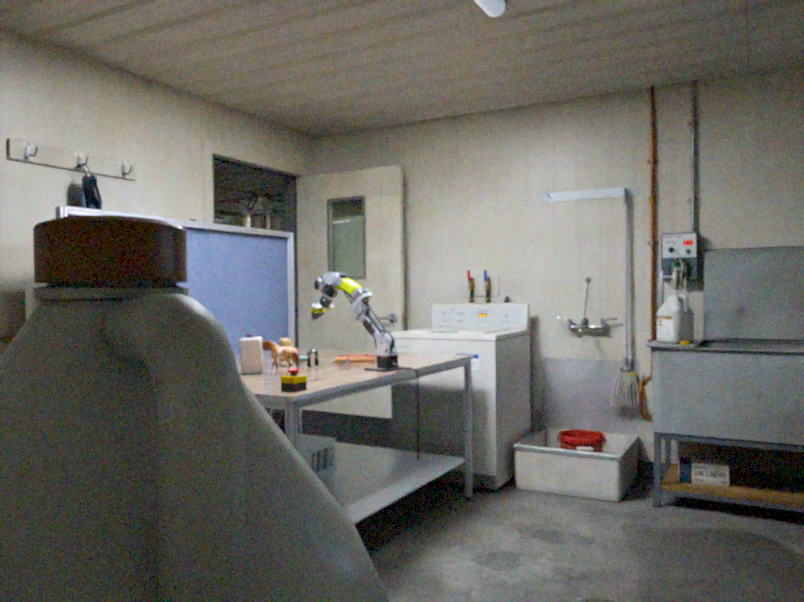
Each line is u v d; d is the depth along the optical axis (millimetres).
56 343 190
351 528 216
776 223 3781
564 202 4345
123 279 199
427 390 3987
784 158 3756
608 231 4217
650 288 4106
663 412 3527
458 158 4692
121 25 3106
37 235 202
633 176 4139
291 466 210
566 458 3759
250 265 4006
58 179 3364
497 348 3810
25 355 191
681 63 3700
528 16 2997
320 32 3206
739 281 3815
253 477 195
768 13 3045
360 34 3231
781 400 3268
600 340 4254
